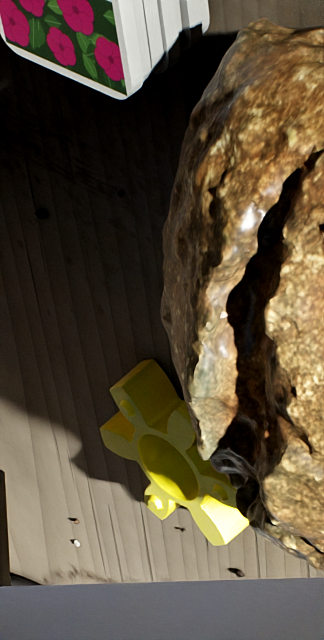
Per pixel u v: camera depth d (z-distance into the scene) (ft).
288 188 1.358
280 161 1.351
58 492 2.516
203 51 1.643
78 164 1.920
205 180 1.403
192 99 1.701
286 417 1.400
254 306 1.419
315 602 0.214
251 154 1.367
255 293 1.414
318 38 1.406
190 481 2.136
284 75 1.370
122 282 2.012
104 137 1.851
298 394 1.366
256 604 0.213
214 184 1.392
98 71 1.555
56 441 2.411
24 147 1.979
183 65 1.678
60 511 2.554
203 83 1.673
